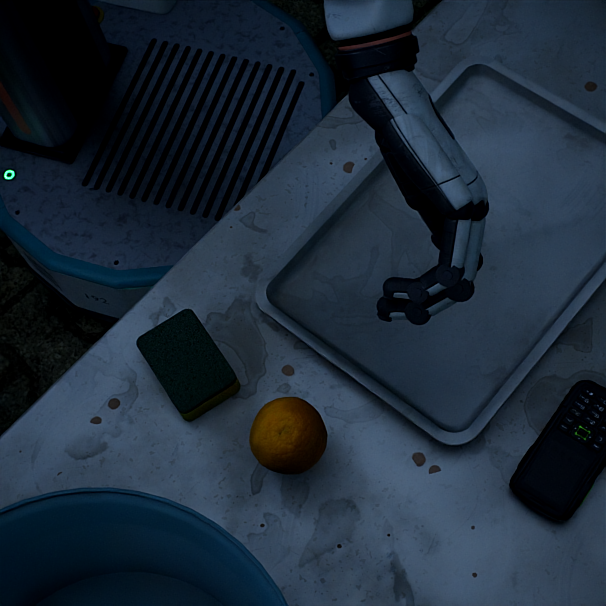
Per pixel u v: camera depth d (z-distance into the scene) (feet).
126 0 4.487
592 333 3.435
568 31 3.916
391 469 3.327
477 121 3.793
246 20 6.328
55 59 5.647
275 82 6.119
